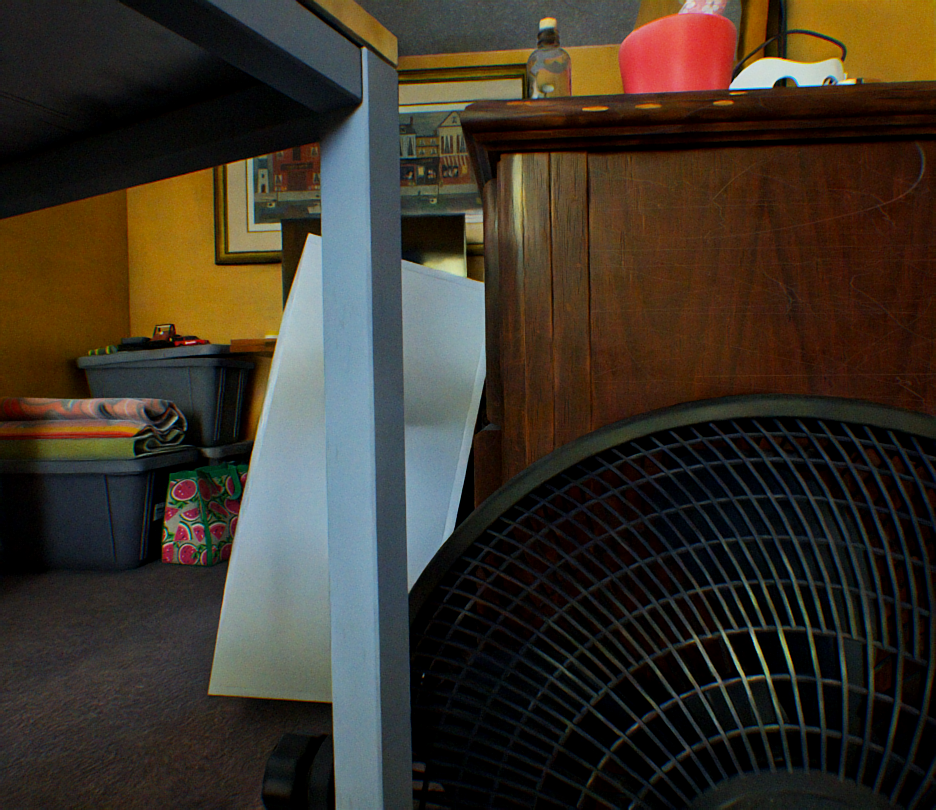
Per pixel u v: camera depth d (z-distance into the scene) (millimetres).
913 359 507
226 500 2295
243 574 1055
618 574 328
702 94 491
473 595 368
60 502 2072
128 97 326
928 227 504
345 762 297
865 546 299
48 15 254
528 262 523
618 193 521
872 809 260
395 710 300
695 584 309
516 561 361
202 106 328
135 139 351
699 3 808
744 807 271
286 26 240
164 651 1425
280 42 238
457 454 1168
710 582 307
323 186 293
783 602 294
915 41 730
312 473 1087
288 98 303
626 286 522
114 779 943
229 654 1049
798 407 352
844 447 411
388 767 294
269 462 1065
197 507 2196
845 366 511
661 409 378
